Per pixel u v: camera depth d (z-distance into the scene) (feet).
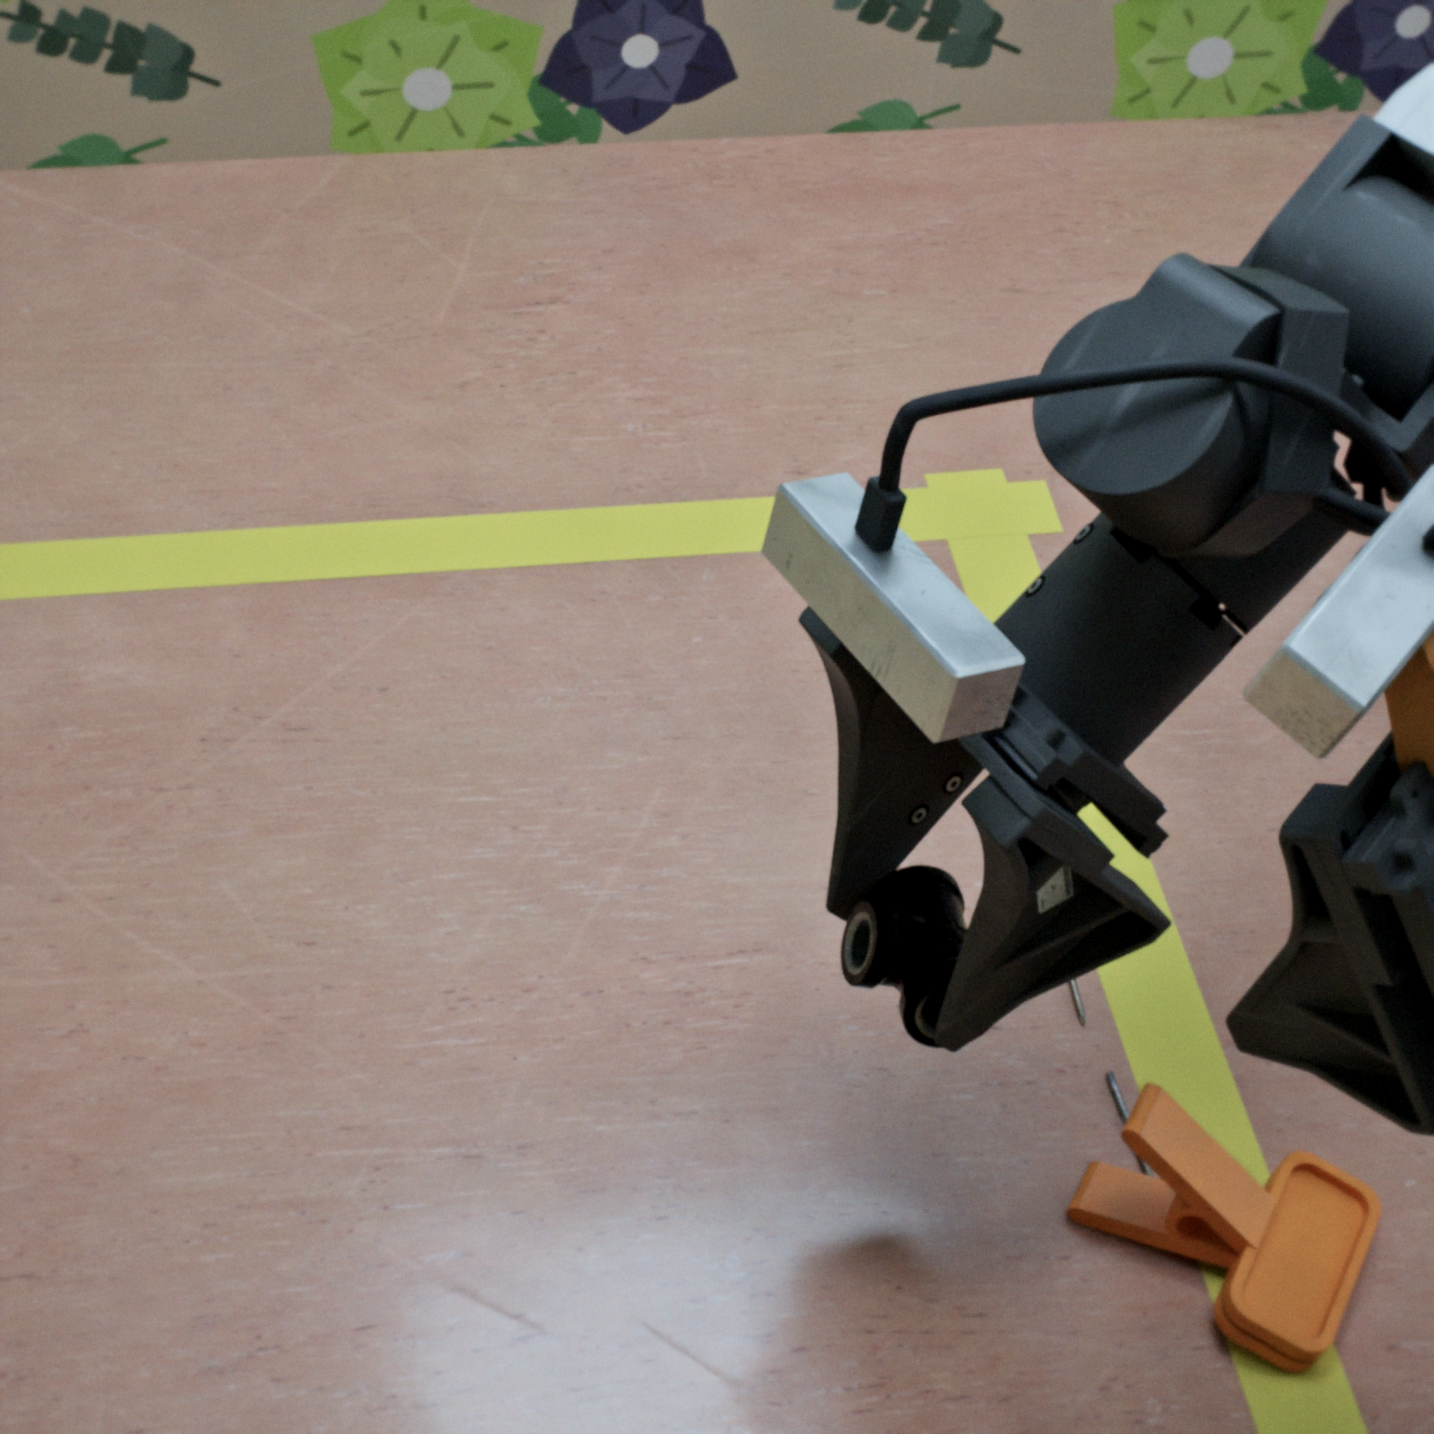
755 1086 3.371
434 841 3.629
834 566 2.671
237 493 4.095
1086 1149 3.325
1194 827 3.702
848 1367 3.101
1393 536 2.338
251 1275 3.153
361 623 3.911
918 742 3.032
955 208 4.680
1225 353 2.585
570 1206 3.237
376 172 4.684
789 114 4.786
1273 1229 3.186
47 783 3.672
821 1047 3.417
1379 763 2.421
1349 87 4.907
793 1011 3.455
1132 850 3.668
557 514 4.089
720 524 4.089
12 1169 3.240
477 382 4.300
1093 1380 3.103
